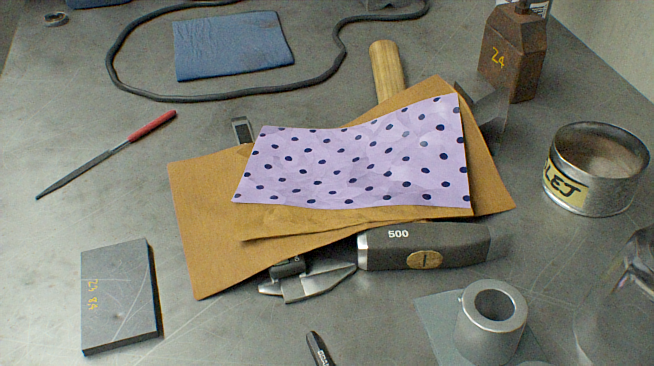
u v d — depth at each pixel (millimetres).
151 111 616
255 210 482
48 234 488
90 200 517
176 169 543
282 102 625
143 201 515
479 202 495
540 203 506
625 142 511
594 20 701
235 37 719
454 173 493
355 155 543
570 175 480
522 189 520
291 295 433
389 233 445
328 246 474
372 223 453
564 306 427
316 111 612
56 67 684
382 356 400
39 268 461
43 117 611
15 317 427
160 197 519
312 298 436
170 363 398
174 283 448
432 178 491
